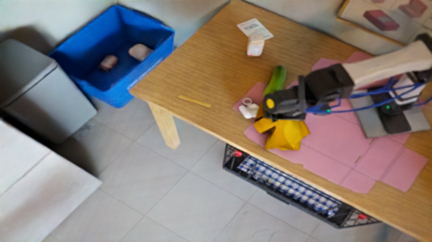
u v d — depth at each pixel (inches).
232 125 47.33
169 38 73.65
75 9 71.38
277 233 70.02
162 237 69.69
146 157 76.42
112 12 78.17
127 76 71.00
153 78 50.32
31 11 63.13
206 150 77.08
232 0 58.72
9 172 44.30
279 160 45.32
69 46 74.81
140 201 72.55
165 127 62.85
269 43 52.81
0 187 44.89
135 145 77.56
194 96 49.14
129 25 81.71
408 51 30.73
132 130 79.02
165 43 73.32
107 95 71.32
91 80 84.09
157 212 71.66
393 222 42.15
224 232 70.08
